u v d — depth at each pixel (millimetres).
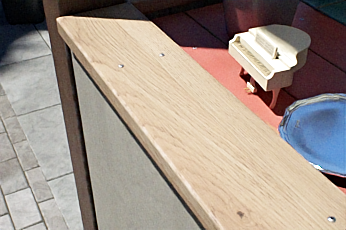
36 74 2740
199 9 1130
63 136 2301
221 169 633
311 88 866
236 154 655
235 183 612
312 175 621
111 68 834
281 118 799
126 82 798
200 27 1058
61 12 995
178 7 1129
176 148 667
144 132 700
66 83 1132
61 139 2284
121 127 869
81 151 1208
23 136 2309
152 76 812
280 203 585
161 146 671
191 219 689
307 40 834
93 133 1080
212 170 631
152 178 794
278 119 797
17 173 2109
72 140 1272
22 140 2291
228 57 956
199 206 592
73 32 940
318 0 1158
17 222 1891
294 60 782
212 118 719
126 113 748
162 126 705
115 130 911
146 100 757
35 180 2074
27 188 2035
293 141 725
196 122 712
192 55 964
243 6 929
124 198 999
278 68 775
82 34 933
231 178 619
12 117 2426
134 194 921
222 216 570
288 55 795
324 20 1075
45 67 2798
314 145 720
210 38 1018
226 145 670
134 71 825
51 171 2114
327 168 678
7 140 2285
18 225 1879
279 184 610
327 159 695
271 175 622
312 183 610
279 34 852
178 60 851
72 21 977
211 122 711
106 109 925
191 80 800
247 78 895
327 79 889
